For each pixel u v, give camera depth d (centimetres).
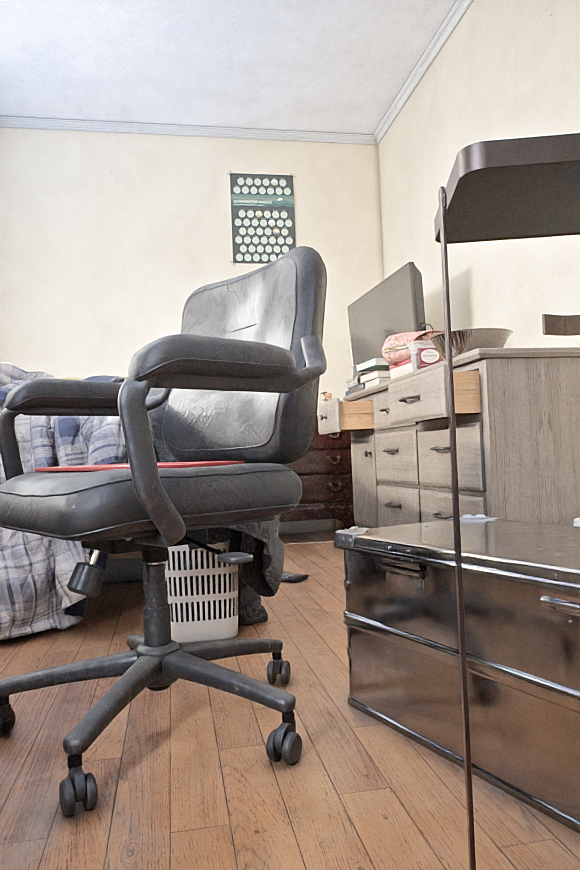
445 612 108.0
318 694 139.0
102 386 149.1
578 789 86.3
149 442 93.8
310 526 423.4
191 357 95.8
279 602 227.3
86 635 193.8
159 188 415.4
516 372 204.5
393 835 87.0
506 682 95.8
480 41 297.7
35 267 400.4
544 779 91.1
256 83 371.9
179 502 103.3
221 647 134.0
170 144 417.5
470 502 212.2
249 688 113.2
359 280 436.6
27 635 196.4
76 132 407.5
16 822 93.8
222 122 413.7
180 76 362.2
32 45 330.4
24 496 112.6
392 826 89.1
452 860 81.3
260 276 139.5
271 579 180.1
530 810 91.7
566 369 207.6
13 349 396.7
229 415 137.5
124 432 92.6
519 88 266.9
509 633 96.1
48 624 197.4
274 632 189.0
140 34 325.2
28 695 145.3
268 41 334.6
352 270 436.0
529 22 258.1
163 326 412.9
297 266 126.9
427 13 317.9
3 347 395.7
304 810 94.0
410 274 299.7
